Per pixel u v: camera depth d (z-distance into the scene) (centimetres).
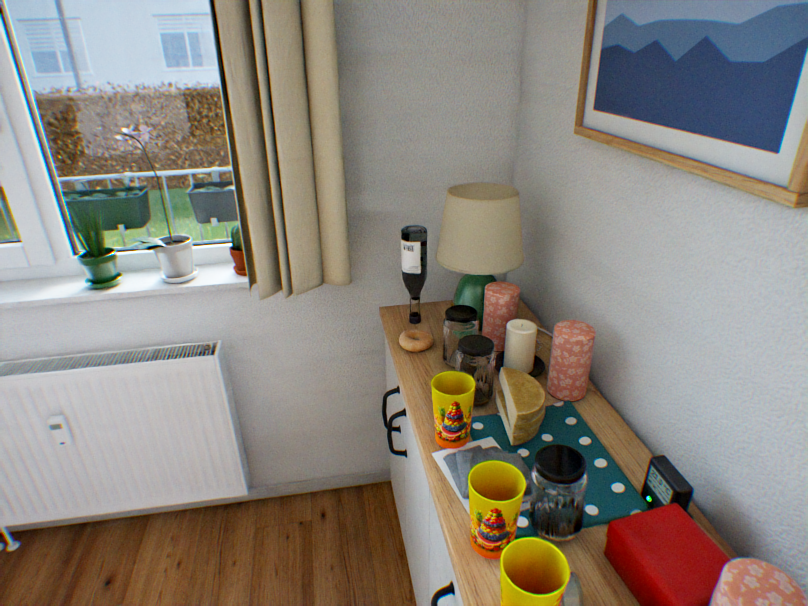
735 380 76.2
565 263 127.2
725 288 76.5
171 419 157.3
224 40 110.0
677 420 90.3
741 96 68.2
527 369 118.1
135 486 166.1
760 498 73.3
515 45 138.5
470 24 134.2
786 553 69.4
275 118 118.6
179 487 169.3
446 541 81.3
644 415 100.1
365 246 156.4
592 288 115.4
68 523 181.2
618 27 93.5
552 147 127.8
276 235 136.5
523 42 138.2
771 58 63.0
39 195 146.3
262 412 176.3
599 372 115.8
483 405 109.7
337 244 138.9
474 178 152.9
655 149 85.6
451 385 99.8
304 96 122.5
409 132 143.8
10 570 165.1
